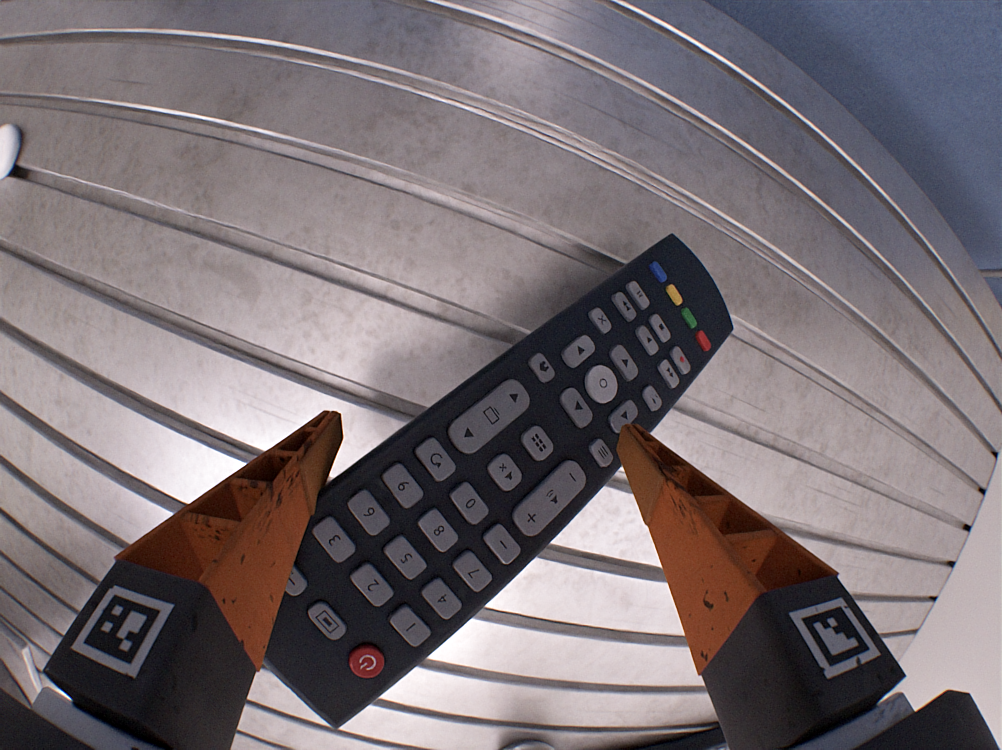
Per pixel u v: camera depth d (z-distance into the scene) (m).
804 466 0.239
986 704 0.176
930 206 0.229
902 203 0.223
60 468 0.176
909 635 0.322
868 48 0.224
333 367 0.193
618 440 0.116
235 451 0.197
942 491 0.280
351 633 0.084
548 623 0.239
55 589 0.185
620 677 0.246
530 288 0.199
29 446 0.170
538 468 0.113
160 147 0.162
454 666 0.235
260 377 0.189
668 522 0.084
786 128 0.203
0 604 0.176
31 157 0.143
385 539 0.093
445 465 0.102
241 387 0.188
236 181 0.172
